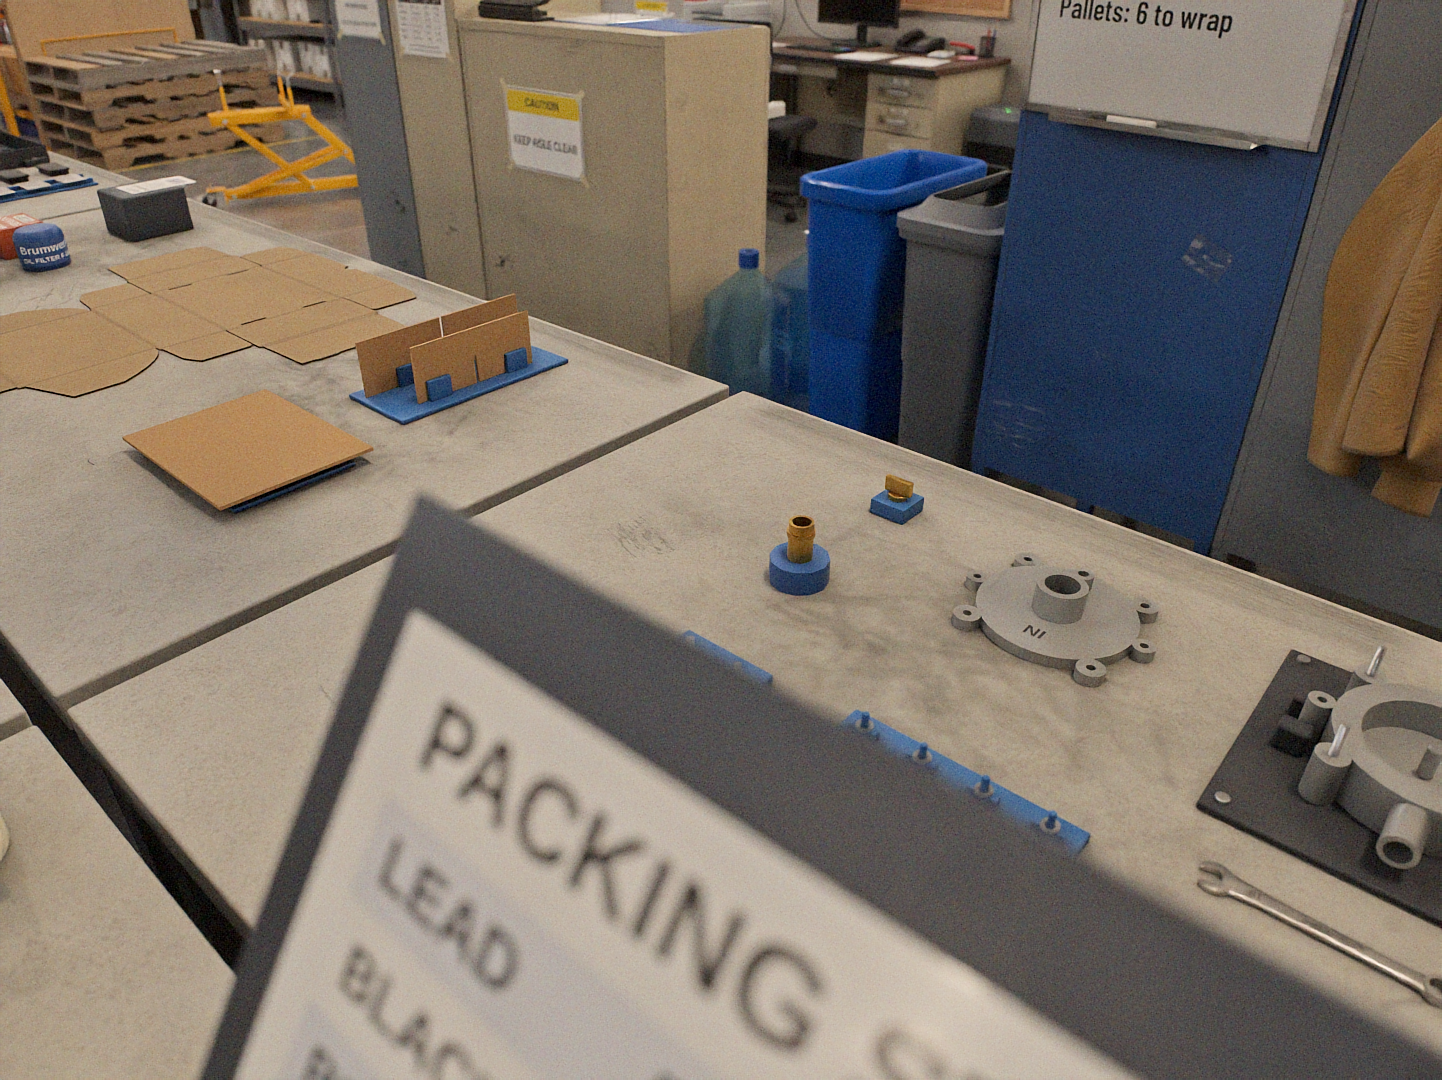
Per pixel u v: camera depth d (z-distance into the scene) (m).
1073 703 0.723
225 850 0.601
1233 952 0.128
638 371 1.235
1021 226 2.233
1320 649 0.778
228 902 0.571
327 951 0.217
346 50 3.636
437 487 0.985
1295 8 1.717
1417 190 1.688
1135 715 0.713
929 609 0.820
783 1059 0.158
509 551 0.208
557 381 1.207
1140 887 0.136
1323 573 2.095
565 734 0.192
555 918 0.186
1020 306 2.313
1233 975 0.127
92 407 1.140
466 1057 0.192
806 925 0.159
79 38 6.680
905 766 0.156
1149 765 0.670
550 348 1.297
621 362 1.259
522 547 0.207
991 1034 0.142
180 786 0.645
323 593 0.831
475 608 0.211
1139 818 0.631
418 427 1.098
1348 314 1.866
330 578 0.866
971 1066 0.142
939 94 4.744
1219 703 0.724
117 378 1.204
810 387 2.911
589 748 0.188
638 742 0.183
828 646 0.778
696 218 3.016
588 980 0.180
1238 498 2.154
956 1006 0.145
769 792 0.167
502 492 0.984
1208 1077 0.127
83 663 0.749
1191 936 0.131
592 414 1.129
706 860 0.171
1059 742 0.689
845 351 2.766
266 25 8.416
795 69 5.133
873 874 0.155
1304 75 1.750
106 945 0.542
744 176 3.112
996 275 2.424
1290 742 0.666
